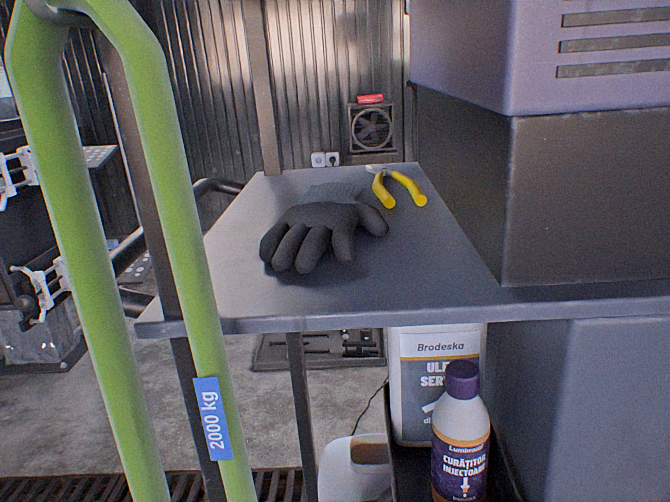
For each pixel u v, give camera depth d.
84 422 1.741
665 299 0.335
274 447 1.561
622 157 0.322
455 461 0.454
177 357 0.374
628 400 0.381
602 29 0.279
